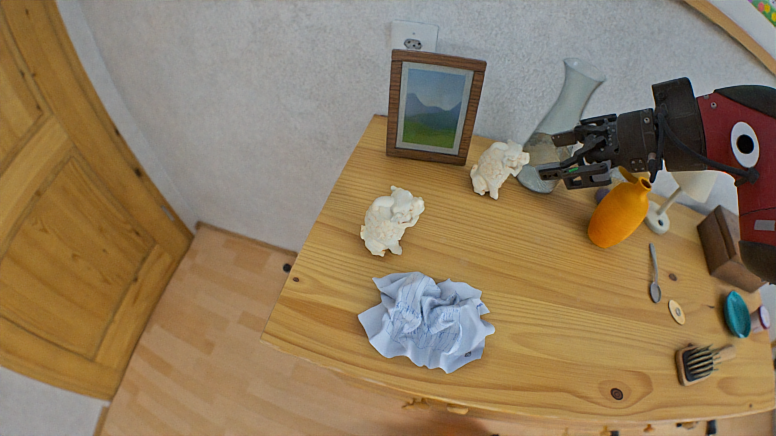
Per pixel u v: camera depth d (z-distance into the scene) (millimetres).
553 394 322
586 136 354
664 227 466
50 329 595
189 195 1252
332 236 448
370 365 345
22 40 295
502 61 470
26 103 399
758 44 190
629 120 264
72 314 707
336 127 708
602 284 413
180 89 710
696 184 356
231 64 611
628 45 354
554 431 974
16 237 454
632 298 398
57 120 538
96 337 827
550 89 480
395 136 518
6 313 406
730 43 240
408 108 485
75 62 535
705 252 447
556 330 372
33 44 342
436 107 478
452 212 482
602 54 388
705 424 850
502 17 405
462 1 403
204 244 1422
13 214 434
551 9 365
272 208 1115
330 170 845
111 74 696
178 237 1299
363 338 364
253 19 504
